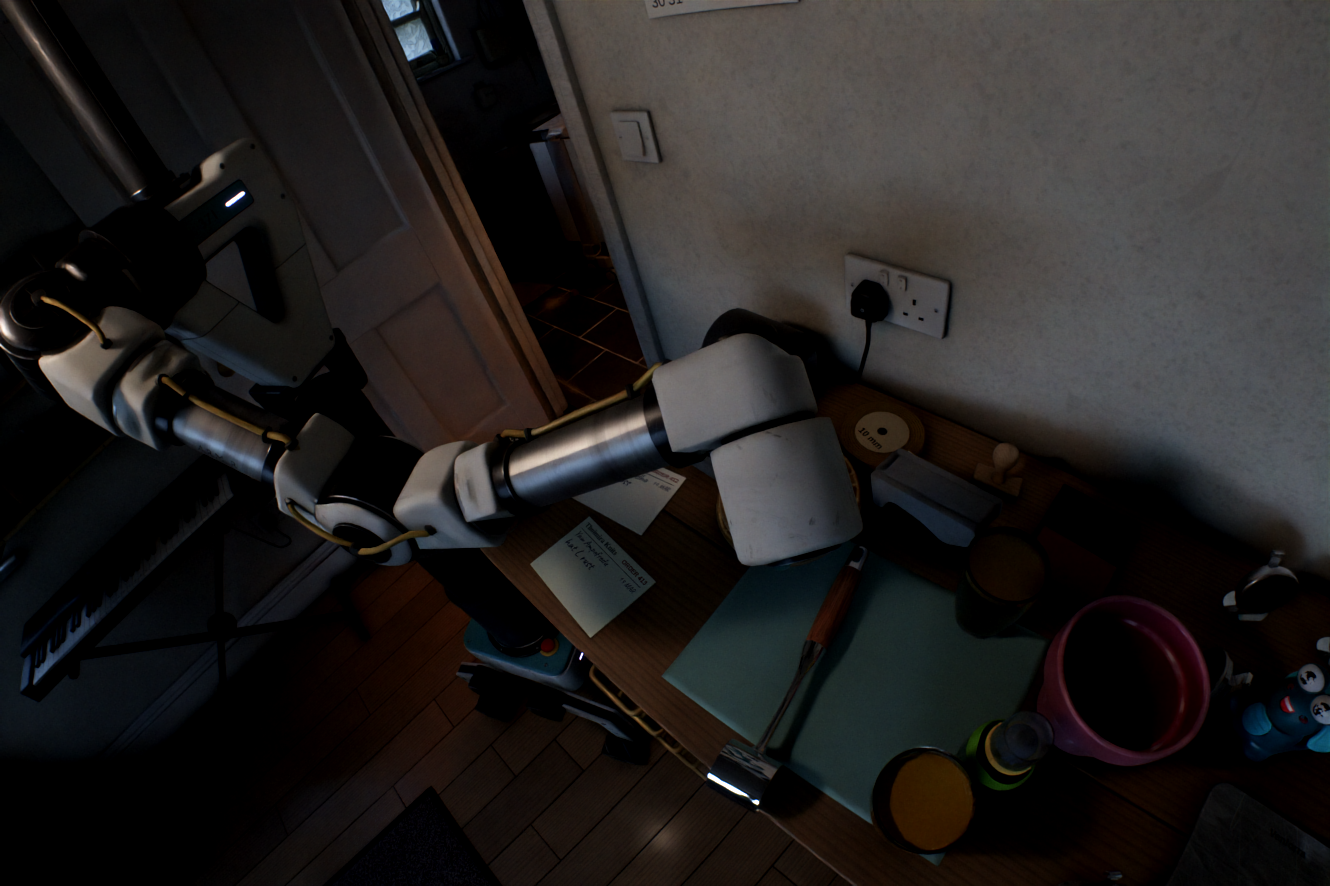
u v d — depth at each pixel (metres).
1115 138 0.365
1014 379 0.617
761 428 0.305
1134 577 0.497
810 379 0.790
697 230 0.868
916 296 0.640
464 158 3.582
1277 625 0.401
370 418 0.758
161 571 1.198
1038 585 0.433
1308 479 0.379
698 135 0.722
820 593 0.603
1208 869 0.290
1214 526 0.497
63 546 1.216
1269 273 0.325
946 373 0.696
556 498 0.400
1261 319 0.350
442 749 1.447
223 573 1.653
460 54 3.204
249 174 0.528
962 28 0.397
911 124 0.503
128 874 1.261
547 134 2.480
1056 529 0.554
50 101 0.764
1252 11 0.231
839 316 0.777
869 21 0.452
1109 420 0.543
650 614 0.640
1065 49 0.347
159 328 0.414
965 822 0.329
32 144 0.772
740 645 0.586
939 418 0.722
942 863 0.386
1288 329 0.334
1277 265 0.316
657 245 0.971
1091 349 0.511
